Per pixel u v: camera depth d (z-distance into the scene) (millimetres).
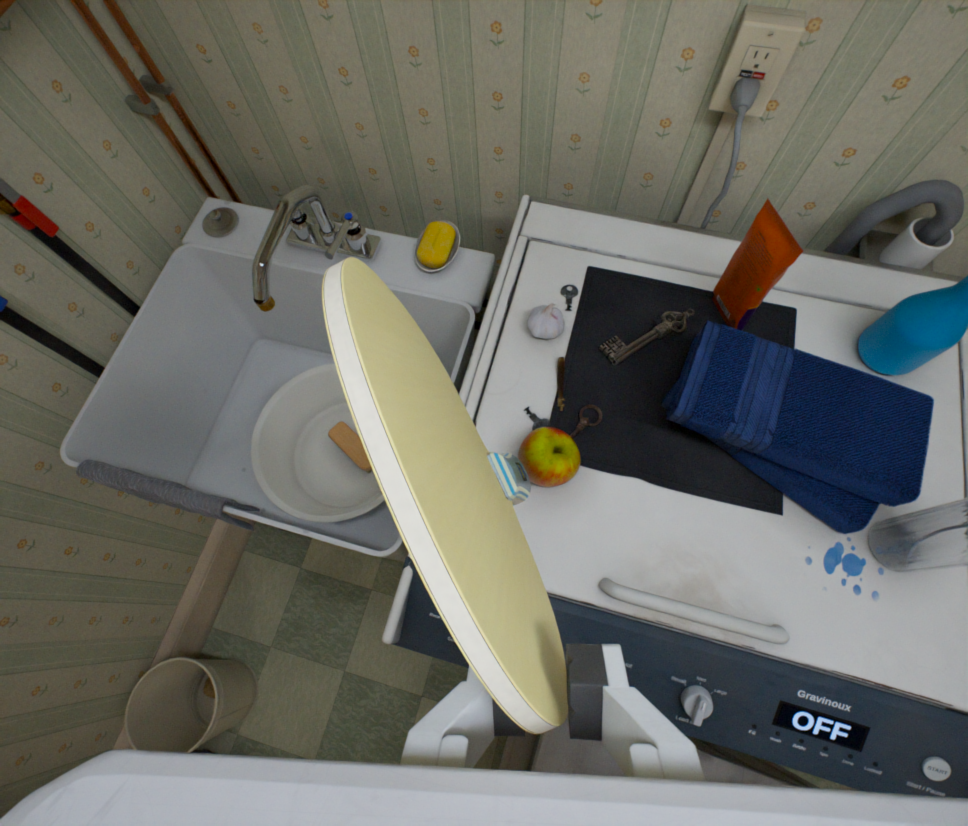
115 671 1222
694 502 670
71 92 821
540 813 92
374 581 1576
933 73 643
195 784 101
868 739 592
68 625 1059
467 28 743
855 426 584
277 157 1093
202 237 983
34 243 819
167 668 1309
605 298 781
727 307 715
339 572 1589
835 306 763
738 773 648
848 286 779
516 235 834
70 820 95
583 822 91
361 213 1189
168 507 1266
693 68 710
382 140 975
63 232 859
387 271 938
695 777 105
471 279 925
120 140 918
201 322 1071
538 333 737
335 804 96
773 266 601
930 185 709
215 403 1165
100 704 1201
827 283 782
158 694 1327
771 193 853
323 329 1131
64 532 997
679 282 788
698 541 652
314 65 866
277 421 1099
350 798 97
